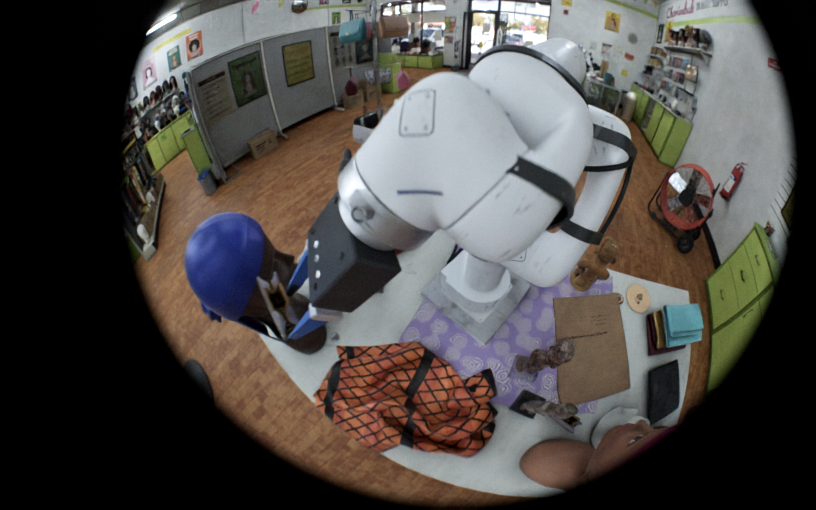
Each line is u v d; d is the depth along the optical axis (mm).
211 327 527
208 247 140
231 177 1905
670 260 1254
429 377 310
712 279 836
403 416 227
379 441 152
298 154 2406
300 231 1469
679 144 2382
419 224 119
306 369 263
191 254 118
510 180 103
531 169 108
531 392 263
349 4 6549
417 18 6847
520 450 153
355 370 275
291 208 1656
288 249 1308
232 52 1526
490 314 429
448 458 145
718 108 1387
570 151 125
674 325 253
